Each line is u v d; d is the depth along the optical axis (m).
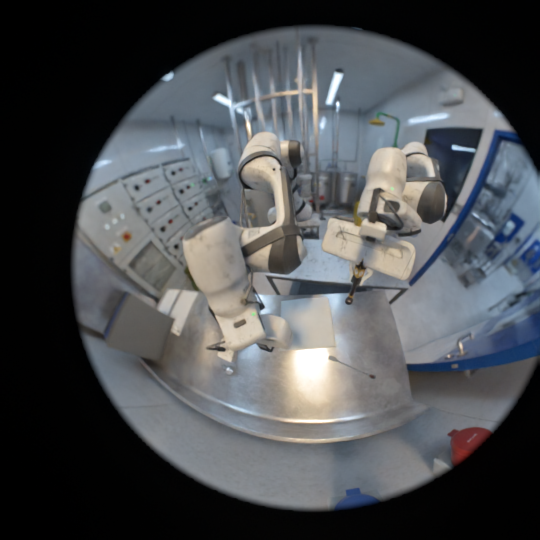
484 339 0.159
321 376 0.322
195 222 1.312
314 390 0.288
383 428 0.125
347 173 2.296
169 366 0.232
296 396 0.272
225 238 0.121
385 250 0.202
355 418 0.202
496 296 0.967
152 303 0.419
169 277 0.900
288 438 0.125
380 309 0.484
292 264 0.202
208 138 1.189
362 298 0.529
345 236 0.234
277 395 0.270
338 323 0.458
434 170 0.153
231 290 0.141
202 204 1.387
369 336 0.410
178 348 0.311
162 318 0.326
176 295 0.525
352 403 0.245
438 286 1.466
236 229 0.171
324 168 2.747
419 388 0.316
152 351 0.202
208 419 0.126
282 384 0.300
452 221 0.696
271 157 0.194
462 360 0.161
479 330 0.280
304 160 0.911
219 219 0.116
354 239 0.227
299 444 0.128
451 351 0.290
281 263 0.187
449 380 0.229
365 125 1.628
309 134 1.978
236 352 0.153
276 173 0.194
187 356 0.301
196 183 1.138
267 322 0.212
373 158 0.164
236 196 2.912
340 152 2.362
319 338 0.419
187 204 1.084
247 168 0.185
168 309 0.445
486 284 1.262
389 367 0.314
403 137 0.893
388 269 0.202
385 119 0.995
